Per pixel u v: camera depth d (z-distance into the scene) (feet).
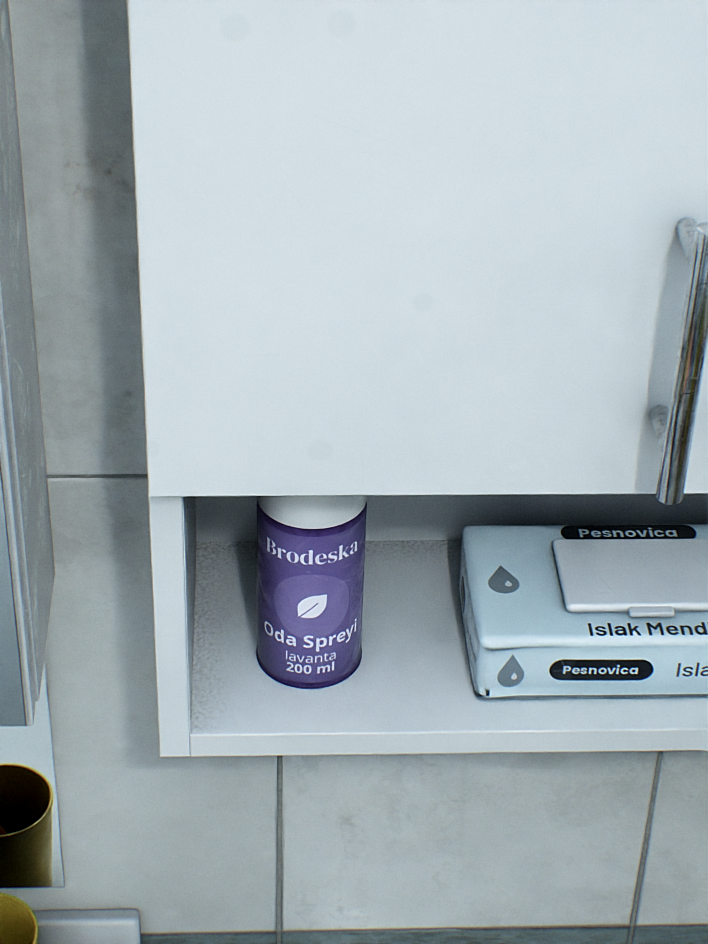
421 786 4.219
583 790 4.249
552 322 2.756
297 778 4.188
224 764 4.153
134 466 3.678
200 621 3.532
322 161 2.589
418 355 2.779
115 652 3.952
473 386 2.815
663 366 2.808
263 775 4.178
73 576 3.830
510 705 3.367
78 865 4.318
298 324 2.739
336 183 2.610
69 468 3.674
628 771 4.220
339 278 2.698
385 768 4.182
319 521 3.170
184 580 3.089
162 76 2.507
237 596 3.593
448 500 3.692
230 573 3.648
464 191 2.625
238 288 2.700
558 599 3.376
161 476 2.887
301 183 2.608
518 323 2.754
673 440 2.714
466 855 4.354
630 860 4.388
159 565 3.066
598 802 4.273
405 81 2.526
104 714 4.052
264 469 2.887
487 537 3.517
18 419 3.226
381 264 2.687
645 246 2.688
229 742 3.301
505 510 3.712
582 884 4.429
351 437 2.859
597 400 2.839
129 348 3.521
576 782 4.233
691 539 3.501
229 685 3.392
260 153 2.578
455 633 3.521
